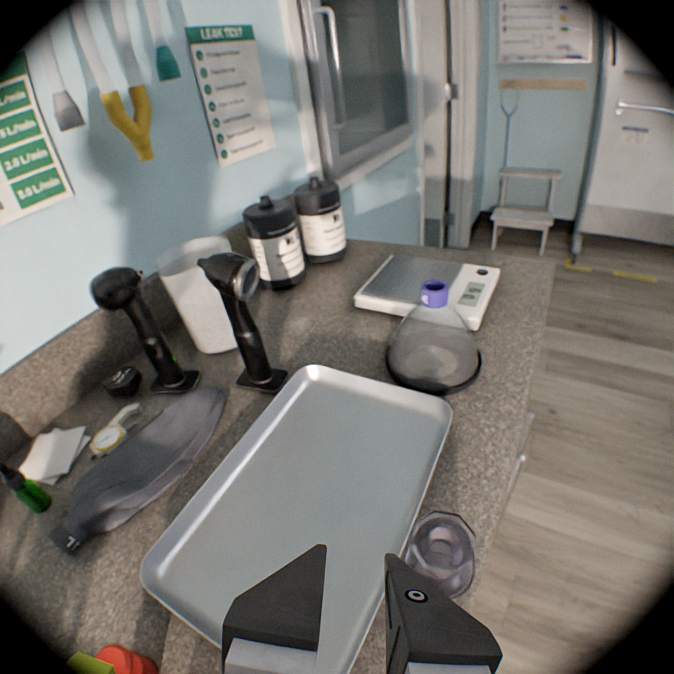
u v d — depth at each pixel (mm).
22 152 398
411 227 1629
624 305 1915
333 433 416
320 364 516
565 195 2540
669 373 1494
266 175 790
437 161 2341
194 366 553
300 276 696
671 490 1096
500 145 2574
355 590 285
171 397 505
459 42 1907
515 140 2501
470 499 335
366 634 242
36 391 467
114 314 548
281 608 100
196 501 351
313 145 880
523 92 2291
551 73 2134
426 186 2482
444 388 437
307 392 472
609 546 1014
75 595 301
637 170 1966
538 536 1087
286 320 617
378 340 541
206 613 282
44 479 411
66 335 490
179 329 642
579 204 2523
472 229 2780
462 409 420
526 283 606
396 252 761
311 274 736
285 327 601
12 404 442
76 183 472
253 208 643
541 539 1078
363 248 799
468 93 2061
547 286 591
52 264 470
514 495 1210
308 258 761
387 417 423
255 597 103
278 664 83
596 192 2167
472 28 1843
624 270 2187
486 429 394
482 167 2675
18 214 414
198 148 628
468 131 2193
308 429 425
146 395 515
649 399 1410
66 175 457
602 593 913
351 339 552
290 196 846
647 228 2113
